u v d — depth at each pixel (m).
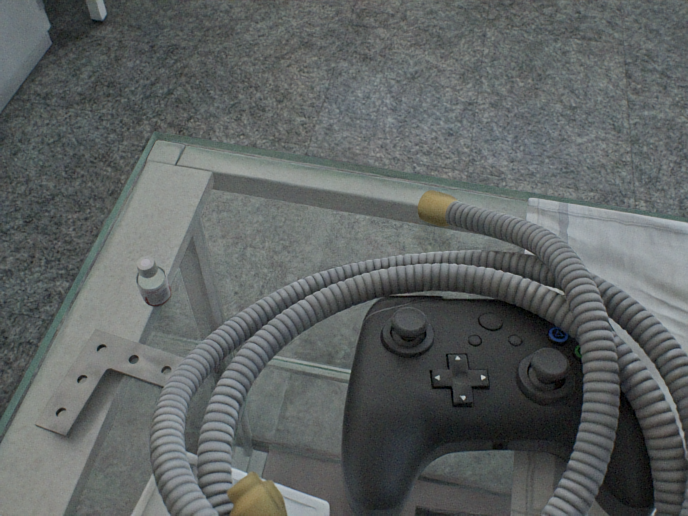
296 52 1.983
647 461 0.304
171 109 1.827
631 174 1.720
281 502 0.268
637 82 1.936
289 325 0.341
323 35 2.034
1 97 1.797
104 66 1.927
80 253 1.536
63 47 1.974
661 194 1.682
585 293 0.313
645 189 1.691
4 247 1.542
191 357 0.342
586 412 0.290
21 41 1.809
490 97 1.884
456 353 0.327
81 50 1.967
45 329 1.418
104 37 2.005
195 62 1.946
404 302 0.351
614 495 0.307
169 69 1.925
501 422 0.313
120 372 0.367
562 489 0.279
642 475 0.302
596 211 0.446
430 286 0.355
